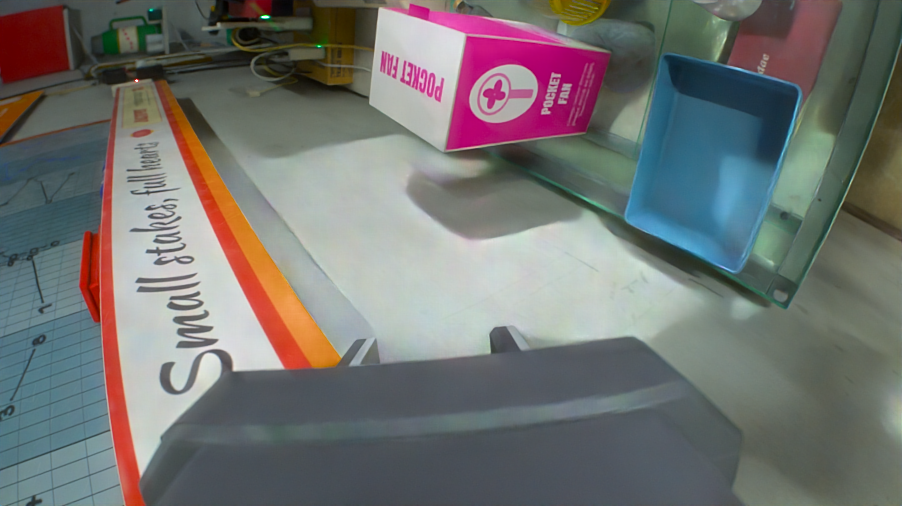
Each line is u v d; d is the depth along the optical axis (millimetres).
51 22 1145
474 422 62
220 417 64
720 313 353
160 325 184
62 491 140
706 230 374
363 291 327
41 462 148
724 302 369
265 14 923
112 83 835
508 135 372
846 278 450
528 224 458
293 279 328
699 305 361
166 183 319
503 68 321
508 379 73
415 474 53
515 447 57
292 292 221
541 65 347
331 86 1009
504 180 562
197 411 65
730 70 292
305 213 424
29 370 191
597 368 73
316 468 54
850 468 205
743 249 349
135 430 133
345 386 74
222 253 243
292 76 1111
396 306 316
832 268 470
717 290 387
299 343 190
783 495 194
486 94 326
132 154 370
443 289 341
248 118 711
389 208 453
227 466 54
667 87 348
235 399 70
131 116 492
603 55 395
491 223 450
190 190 312
